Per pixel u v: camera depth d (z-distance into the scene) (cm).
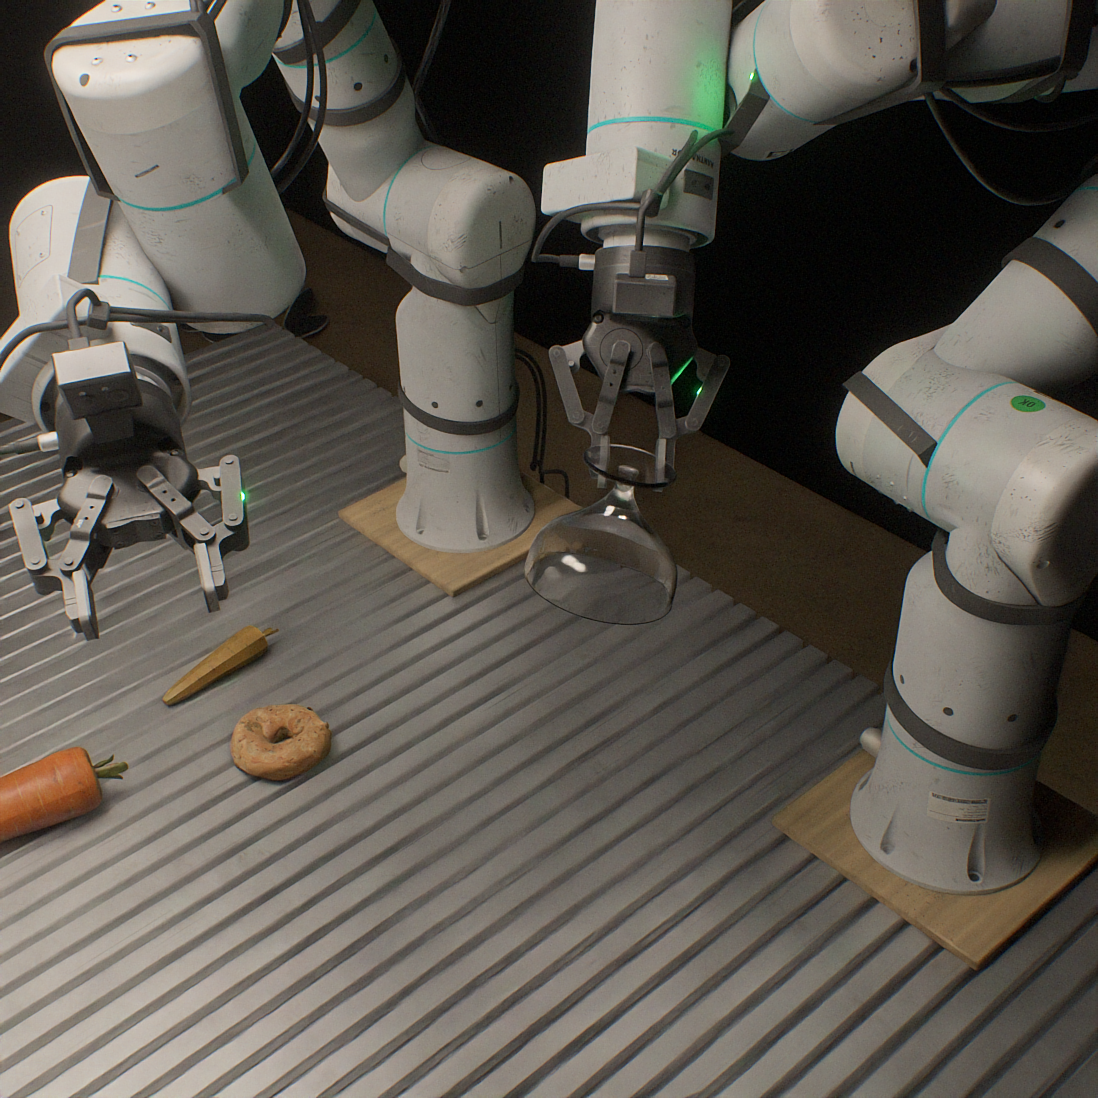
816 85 101.2
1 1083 116.8
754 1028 118.8
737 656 155.2
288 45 136.4
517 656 156.7
